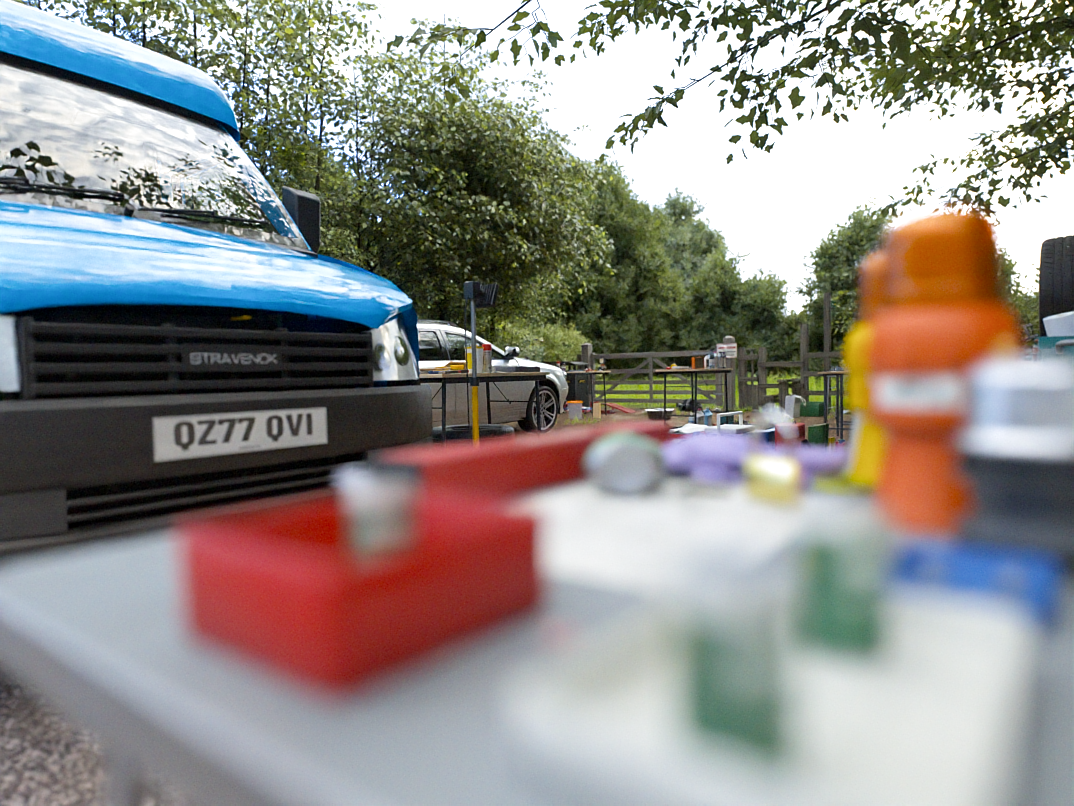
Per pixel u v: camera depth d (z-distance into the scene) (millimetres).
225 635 294
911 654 278
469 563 300
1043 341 2821
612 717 233
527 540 331
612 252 29049
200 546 304
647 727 226
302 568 256
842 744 213
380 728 234
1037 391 380
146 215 2681
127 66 3266
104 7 10218
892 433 523
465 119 12818
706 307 30493
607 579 396
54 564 453
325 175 12049
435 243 12900
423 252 13076
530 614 335
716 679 182
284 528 362
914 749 210
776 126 7097
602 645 248
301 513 369
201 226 2853
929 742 213
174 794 251
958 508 486
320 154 11488
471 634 302
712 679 183
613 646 254
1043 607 301
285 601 264
